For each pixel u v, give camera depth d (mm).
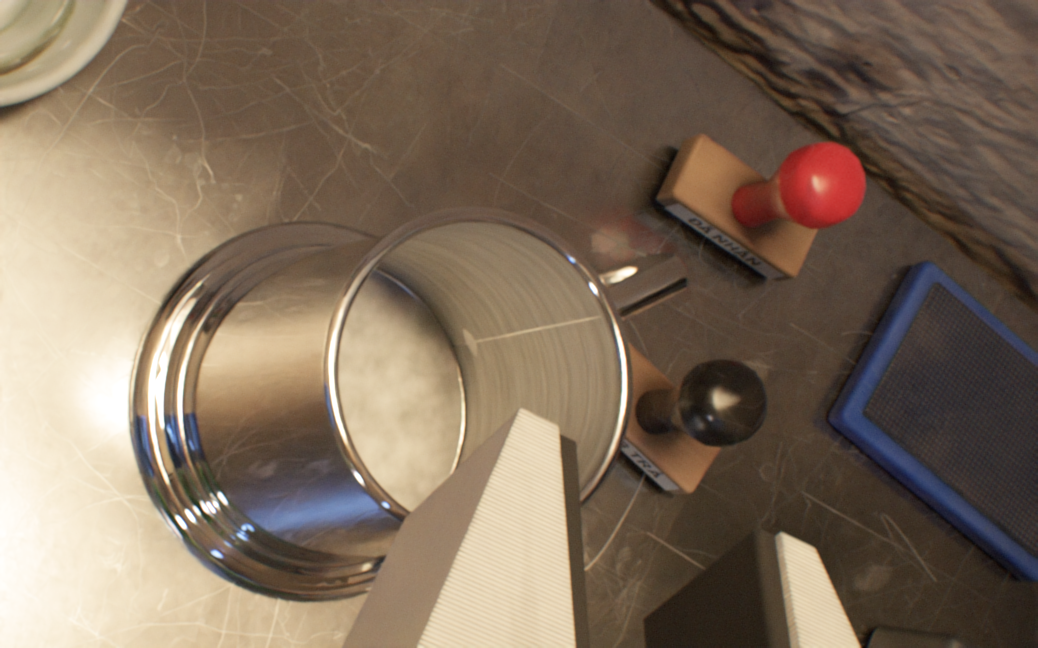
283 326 555
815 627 147
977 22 655
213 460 597
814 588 150
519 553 133
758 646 145
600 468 543
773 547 150
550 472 140
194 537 619
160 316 621
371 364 638
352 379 635
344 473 530
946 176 744
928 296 718
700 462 674
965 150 723
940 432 714
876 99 724
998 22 650
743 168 689
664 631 155
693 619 153
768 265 692
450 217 532
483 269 589
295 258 601
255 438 567
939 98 703
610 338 549
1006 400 725
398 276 639
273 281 587
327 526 566
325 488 545
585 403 566
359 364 636
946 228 776
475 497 136
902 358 710
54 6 612
